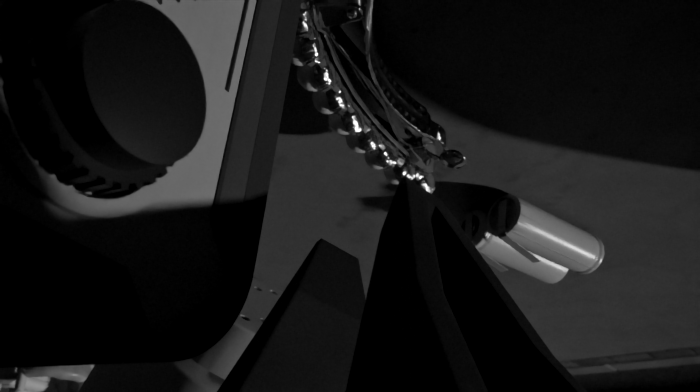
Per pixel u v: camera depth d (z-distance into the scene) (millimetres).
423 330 75
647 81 163
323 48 142
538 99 174
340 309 129
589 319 317
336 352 123
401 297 86
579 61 159
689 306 289
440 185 219
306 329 121
